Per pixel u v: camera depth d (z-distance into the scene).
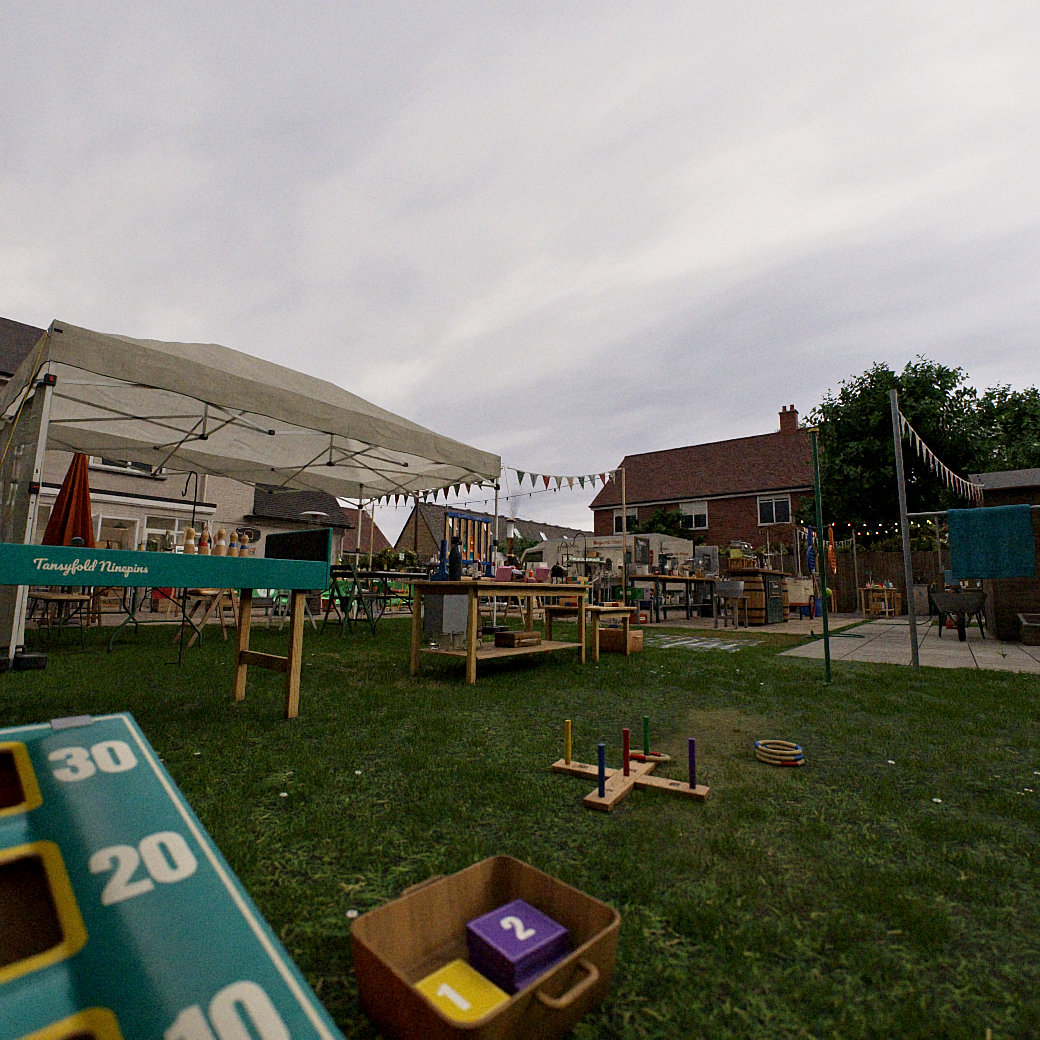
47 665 3.395
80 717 0.831
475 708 2.495
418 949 0.777
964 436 15.855
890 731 2.152
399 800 1.393
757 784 1.502
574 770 1.600
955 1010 0.693
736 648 5.218
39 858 0.570
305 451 7.608
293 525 17.067
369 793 1.437
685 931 0.865
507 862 0.904
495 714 2.381
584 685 3.140
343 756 1.749
